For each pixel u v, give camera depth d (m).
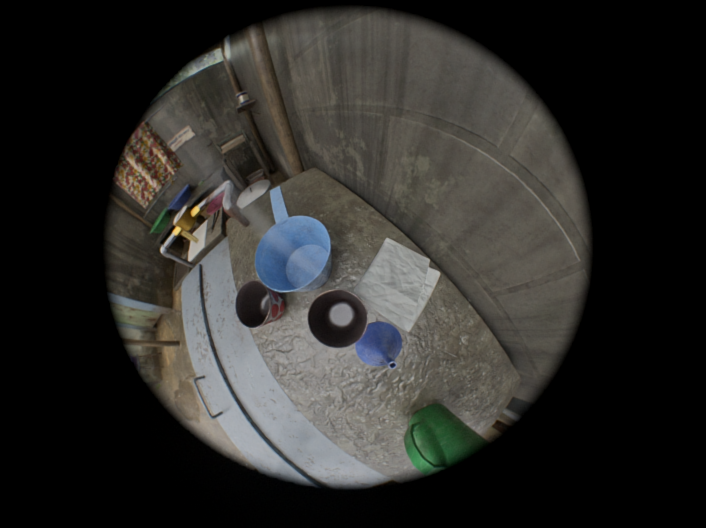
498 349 0.130
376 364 0.163
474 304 0.223
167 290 0.844
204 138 0.846
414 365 0.164
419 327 0.199
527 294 0.089
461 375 0.129
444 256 0.258
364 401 0.135
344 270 0.266
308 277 0.260
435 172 0.168
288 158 0.525
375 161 0.264
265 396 0.153
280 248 0.252
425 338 0.187
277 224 0.218
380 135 0.201
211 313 0.252
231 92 0.607
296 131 0.459
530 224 0.069
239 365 0.188
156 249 0.827
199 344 0.193
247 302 0.197
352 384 0.156
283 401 0.152
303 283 0.254
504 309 0.141
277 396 0.158
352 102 0.176
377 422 0.105
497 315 0.161
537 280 0.070
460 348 0.161
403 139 0.172
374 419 0.110
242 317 0.167
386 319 0.214
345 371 0.170
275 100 0.264
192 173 1.038
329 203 0.364
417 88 0.084
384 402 0.131
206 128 0.762
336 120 0.250
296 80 0.196
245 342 0.223
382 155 0.236
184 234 0.614
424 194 0.217
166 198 0.843
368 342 0.172
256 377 0.178
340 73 0.125
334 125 0.270
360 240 0.298
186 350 0.570
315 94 0.213
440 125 0.107
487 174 0.098
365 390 0.148
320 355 0.187
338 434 0.091
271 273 0.212
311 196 0.386
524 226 0.078
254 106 0.714
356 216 0.333
